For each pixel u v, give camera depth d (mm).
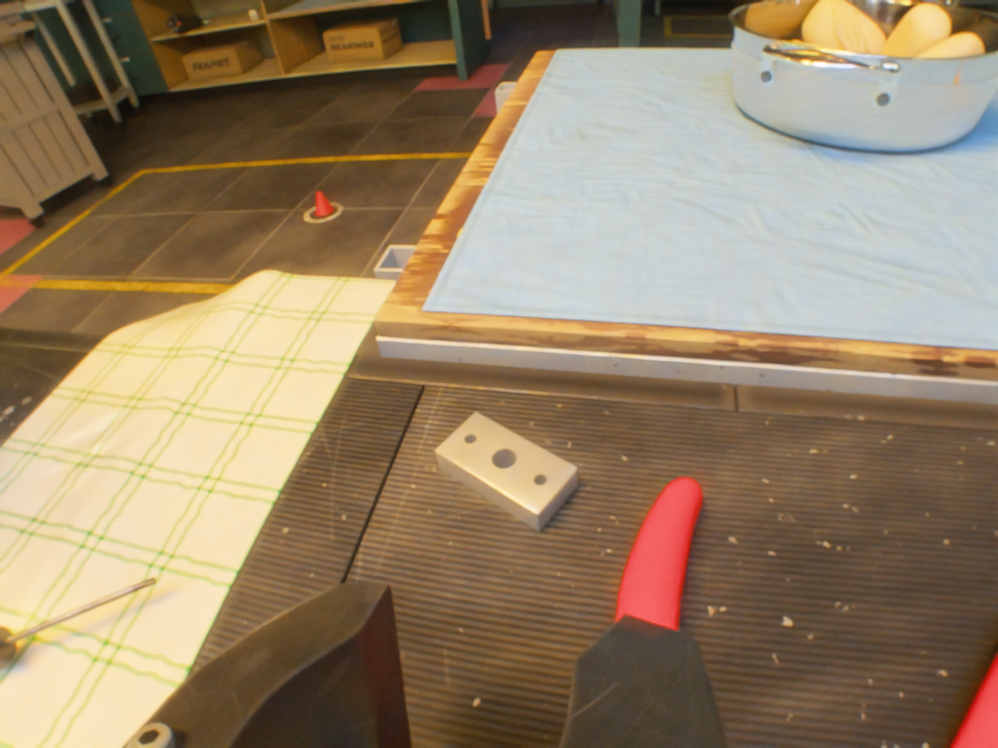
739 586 224
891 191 425
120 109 4044
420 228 2036
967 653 191
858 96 439
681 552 217
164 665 218
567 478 254
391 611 133
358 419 314
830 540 233
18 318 1921
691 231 401
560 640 217
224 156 2867
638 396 308
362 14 3723
